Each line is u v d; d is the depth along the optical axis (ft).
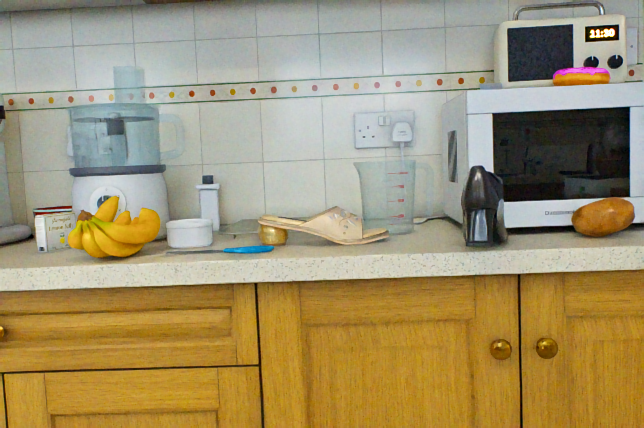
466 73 5.340
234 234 4.399
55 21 5.439
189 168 5.502
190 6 5.383
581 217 3.794
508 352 3.519
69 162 5.539
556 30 4.506
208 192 4.977
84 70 5.465
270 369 3.686
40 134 5.528
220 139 5.470
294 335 3.663
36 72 5.483
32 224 5.600
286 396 3.697
